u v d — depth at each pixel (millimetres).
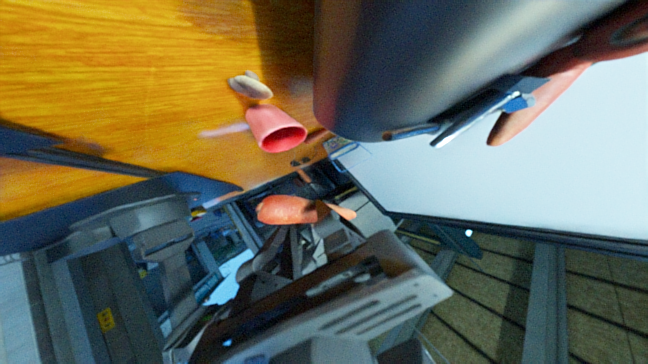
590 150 239
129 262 1163
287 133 300
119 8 94
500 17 57
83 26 94
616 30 71
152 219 313
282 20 144
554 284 1614
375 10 67
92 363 756
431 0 57
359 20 74
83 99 126
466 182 430
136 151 203
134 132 176
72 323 822
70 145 155
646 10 64
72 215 234
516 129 149
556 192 298
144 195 285
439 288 53
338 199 2679
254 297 77
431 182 529
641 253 242
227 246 22010
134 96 142
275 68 189
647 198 226
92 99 129
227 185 481
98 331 831
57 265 908
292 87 236
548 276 1586
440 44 70
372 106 125
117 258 1143
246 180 603
